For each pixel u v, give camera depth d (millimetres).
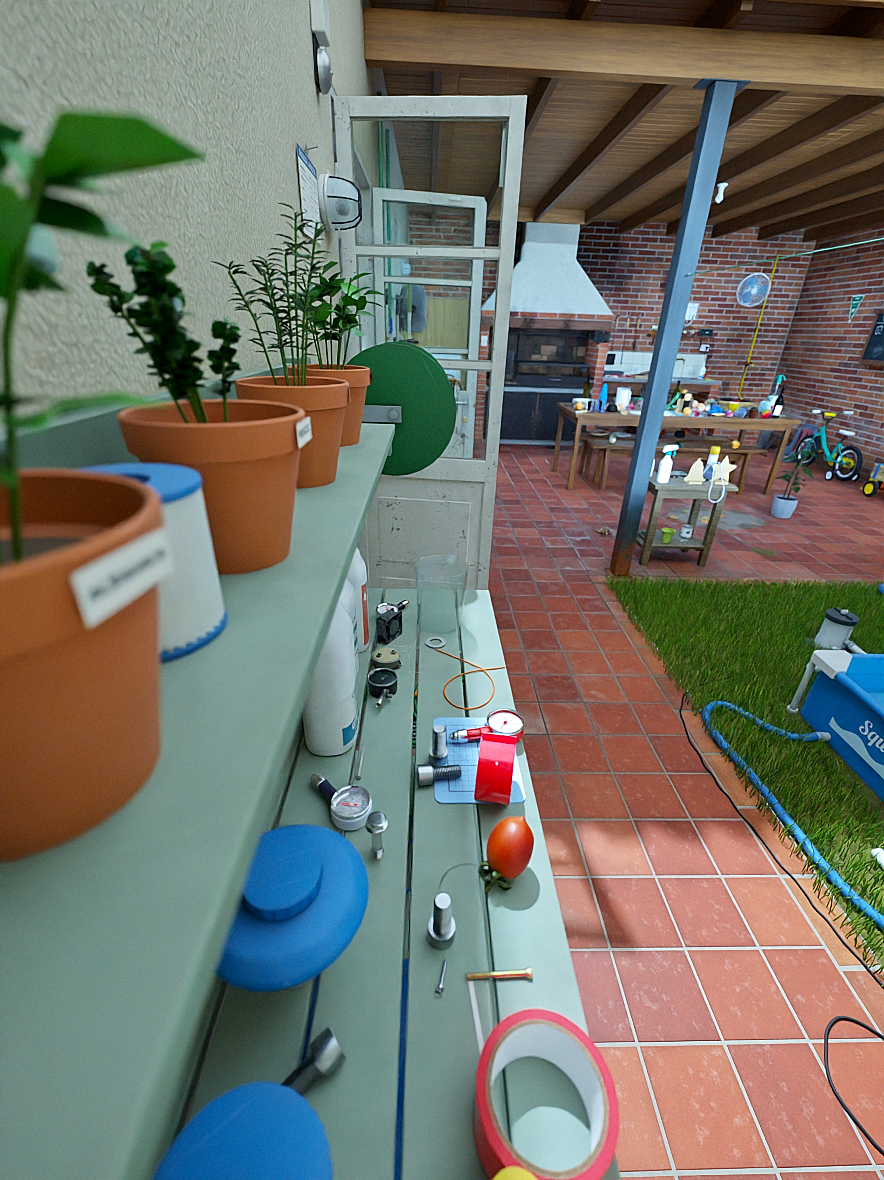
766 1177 979
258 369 863
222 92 727
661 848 1602
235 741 262
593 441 5227
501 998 519
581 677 2385
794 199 5226
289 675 313
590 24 2172
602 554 3729
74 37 426
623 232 6605
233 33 763
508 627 2766
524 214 6128
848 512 4857
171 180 589
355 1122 435
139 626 200
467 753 814
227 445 366
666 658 2481
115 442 442
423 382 1305
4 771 176
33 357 388
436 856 657
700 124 2384
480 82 3071
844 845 1633
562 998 521
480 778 683
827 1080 1111
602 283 6990
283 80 1020
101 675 187
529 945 565
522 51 2206
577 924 1387
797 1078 1113
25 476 237
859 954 1343
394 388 1309
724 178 4319
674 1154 1003
